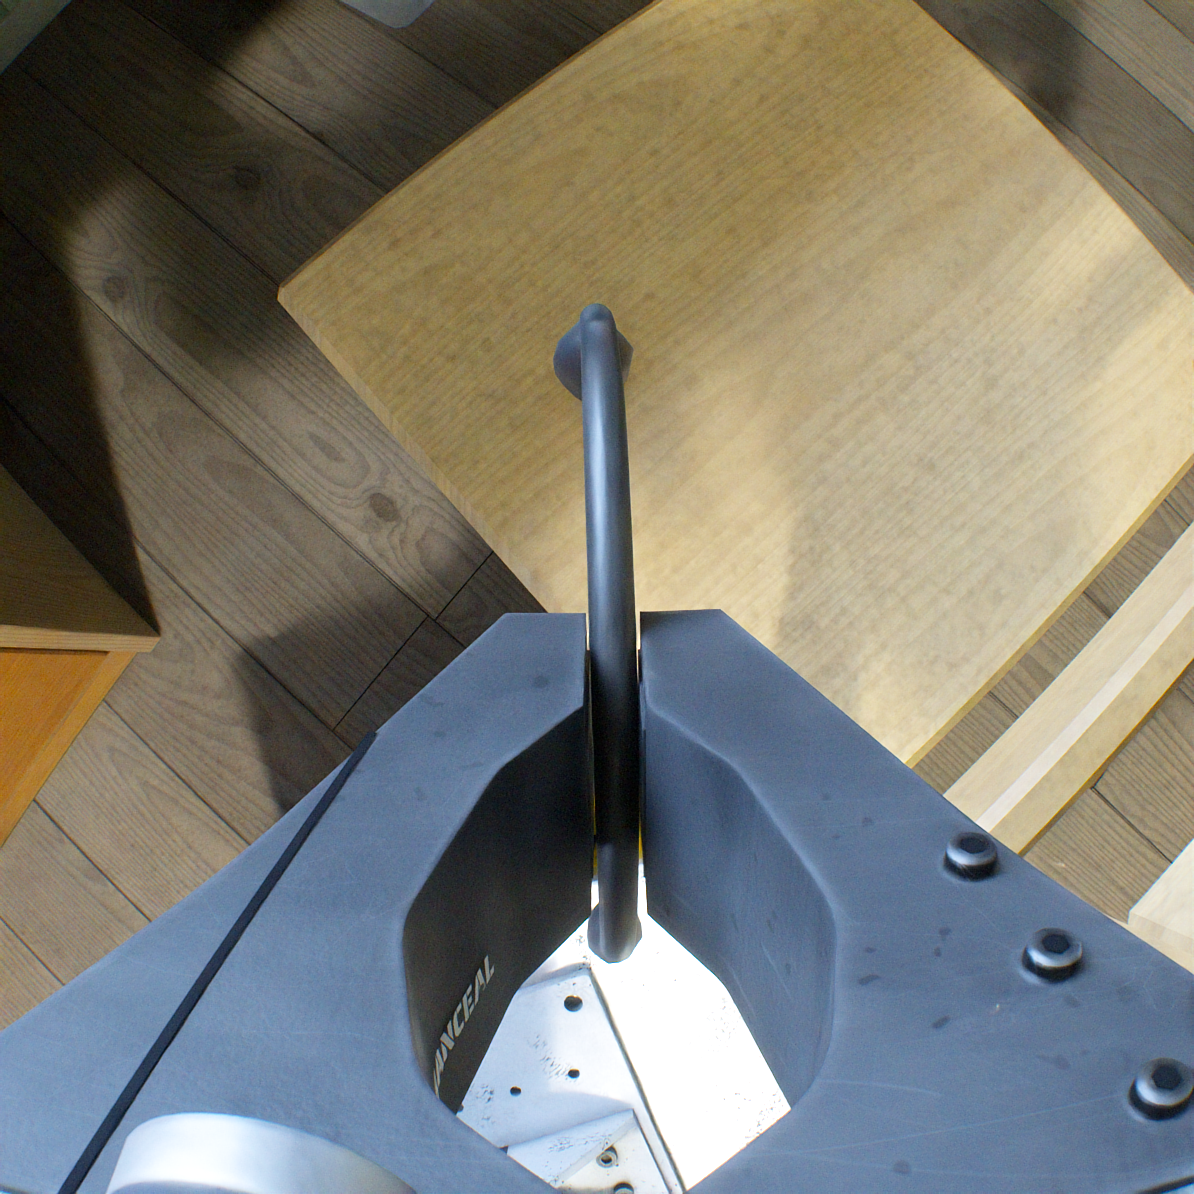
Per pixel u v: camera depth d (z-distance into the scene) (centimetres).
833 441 51.8
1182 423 52.3
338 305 52.0
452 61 100.9
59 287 98.3
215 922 6.7
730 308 52.3
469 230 52.4
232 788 94.5
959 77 53.8
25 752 82.2
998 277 52.7
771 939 8.2
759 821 8.2
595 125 53.0
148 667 95.3
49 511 96.3
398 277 52.1
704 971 47.8
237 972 6.3
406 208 52.5
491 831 8.6
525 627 11.2
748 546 51.3
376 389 51.6
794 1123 5.2
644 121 53.1
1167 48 103.2
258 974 6.3
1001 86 53.8
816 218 52.8
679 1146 47.0
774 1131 5.1
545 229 52.5
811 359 52.1
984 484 51.7
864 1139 5.0
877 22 54.0
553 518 51.2
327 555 96.4
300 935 6.7
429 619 96.1
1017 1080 5.3
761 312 52.3
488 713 9.5
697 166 52.9
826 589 51.2
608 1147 45.3
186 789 94.4
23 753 82.0
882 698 50.8
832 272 52.5
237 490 96.8
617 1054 46.4
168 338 98.0
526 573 51.2
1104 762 29.3
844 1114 5.2
